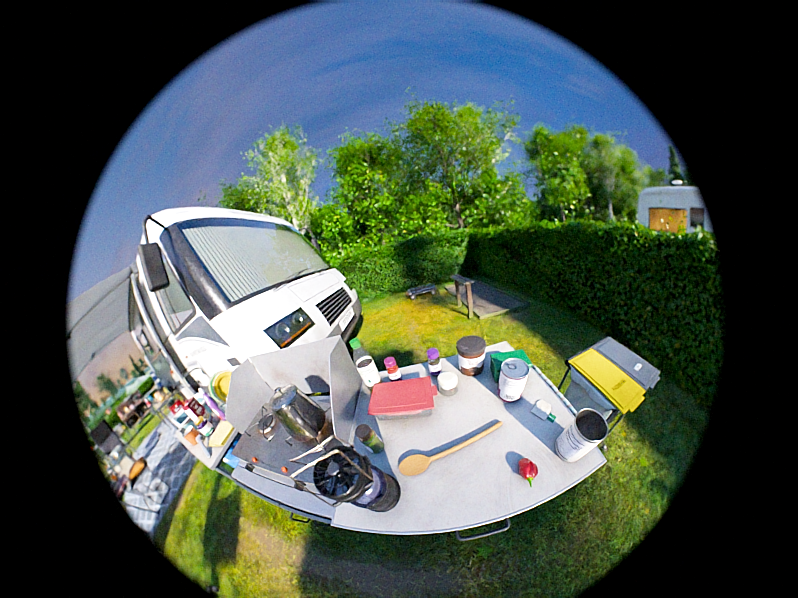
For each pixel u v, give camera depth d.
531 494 0.144
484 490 0.193
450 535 0.384
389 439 0.368
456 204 6.914
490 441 0.284
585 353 0.464
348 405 0.462
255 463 0.320
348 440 0.384
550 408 0.277
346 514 0.197
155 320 0.759
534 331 1.624
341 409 0.415
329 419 0.490
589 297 1.128
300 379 0.669
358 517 0.191
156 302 0.657
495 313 2.239
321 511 0.247
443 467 0.267
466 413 0.377
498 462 0.233
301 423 0.319
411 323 2.823
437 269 4.255
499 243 2.791
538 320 1.776
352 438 0.389
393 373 0.534
